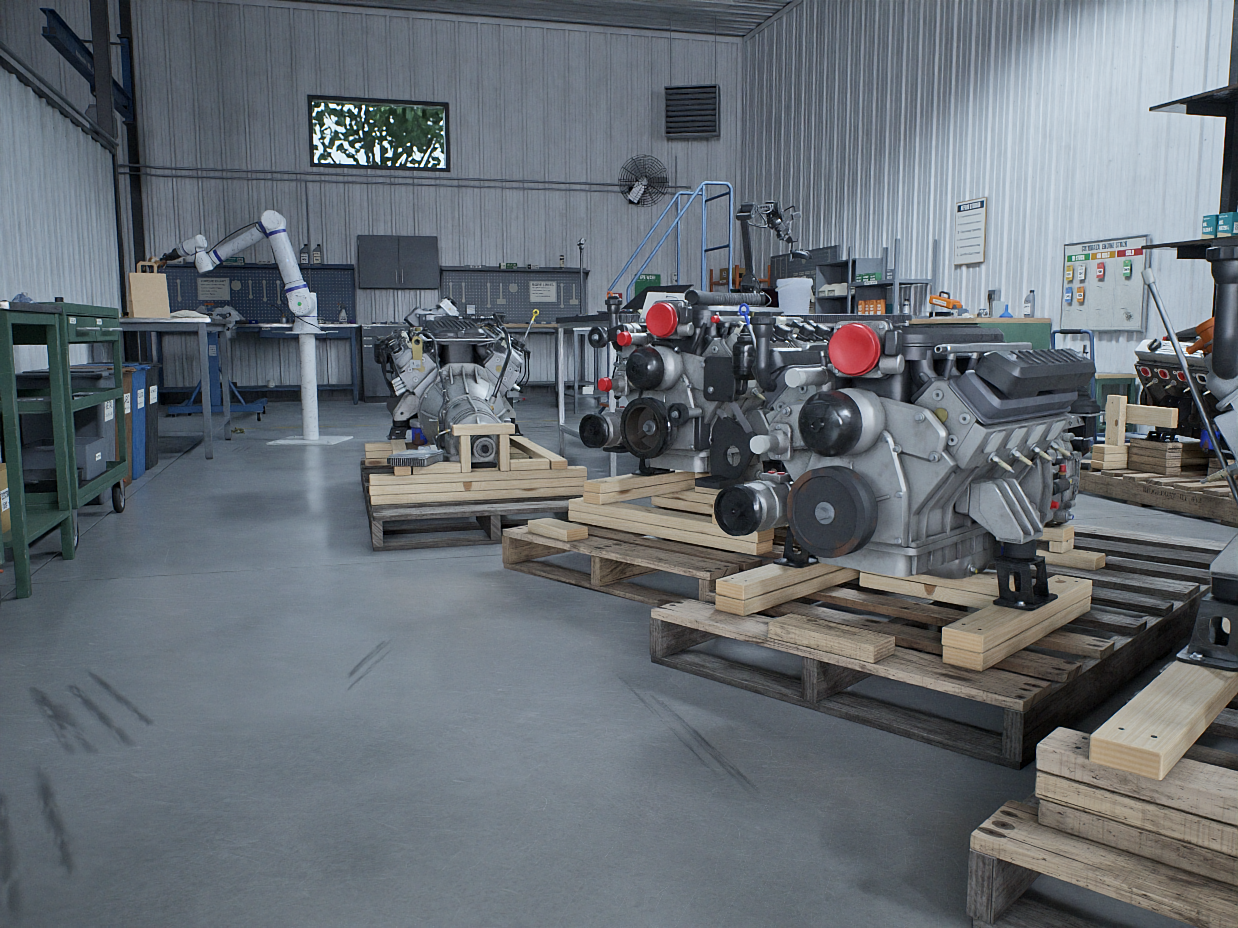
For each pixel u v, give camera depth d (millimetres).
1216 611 1584
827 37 10706
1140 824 1289
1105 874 1255
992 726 2074
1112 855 1301
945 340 2226
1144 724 1339
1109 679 2187
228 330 9215
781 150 11851
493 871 1521
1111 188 6882
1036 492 2487
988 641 2007
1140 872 1260
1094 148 7031
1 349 3002
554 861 1550
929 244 8987
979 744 1937
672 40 12606
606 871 1521
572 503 3602
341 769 1878
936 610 2443
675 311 3219
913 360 2190
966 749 1930
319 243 11783
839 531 2134
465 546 3832
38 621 2849
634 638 2676
